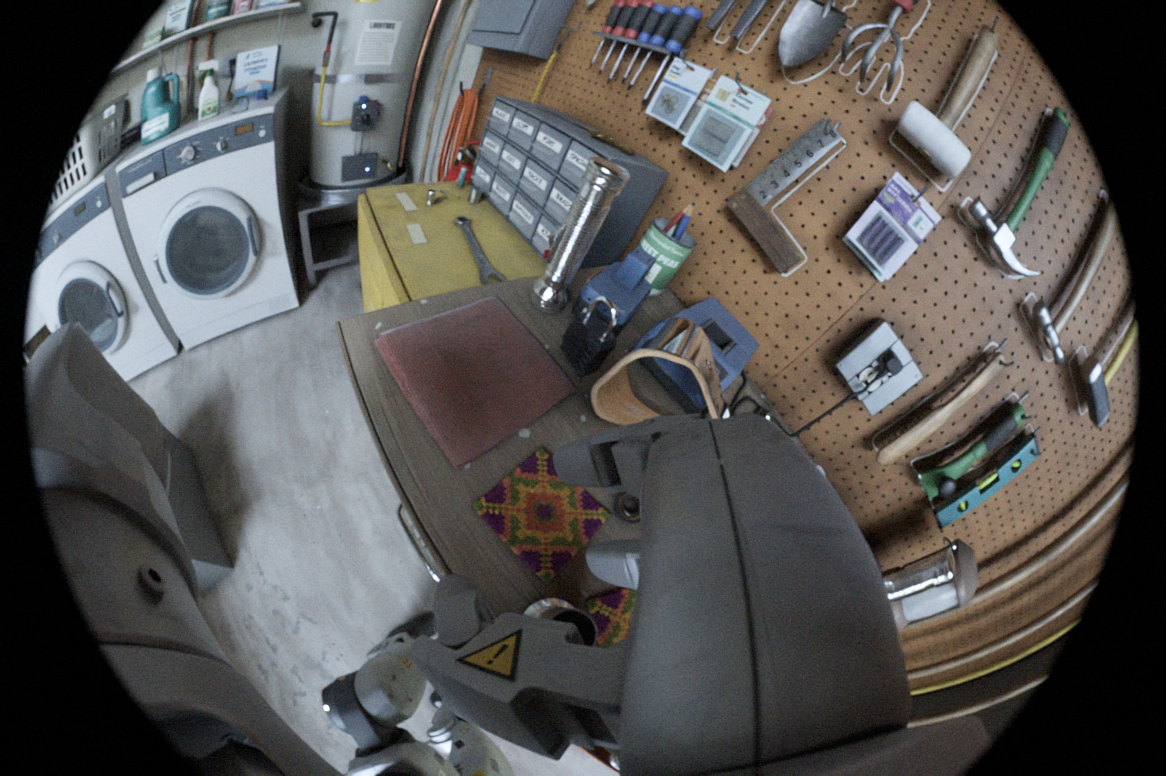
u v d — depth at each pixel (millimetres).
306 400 952
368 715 164
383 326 298
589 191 291
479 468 258
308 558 660
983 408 212
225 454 658
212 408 697
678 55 374
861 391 332
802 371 454
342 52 551
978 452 203
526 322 385
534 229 547
